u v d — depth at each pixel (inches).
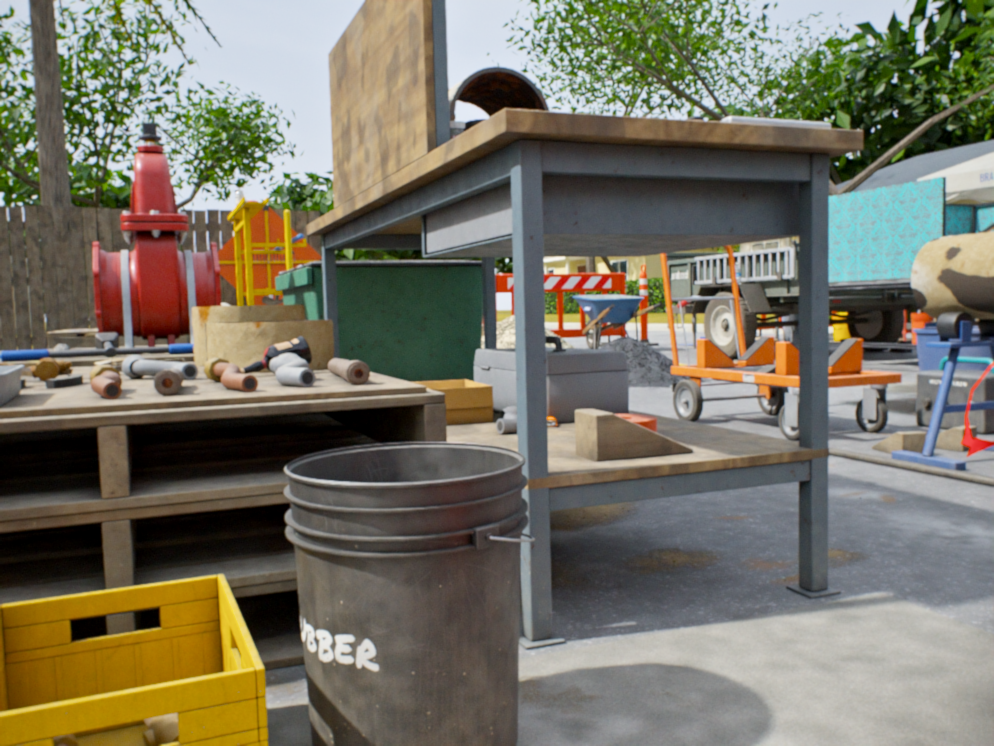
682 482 60.86
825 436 64.92
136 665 46.26
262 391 56.70
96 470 63.72
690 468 60.79
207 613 47.53
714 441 69.39
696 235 63.09
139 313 122.79
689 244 72.42
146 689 33.40
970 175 452.44
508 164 56.95
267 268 383.00
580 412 63.69
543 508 56.88
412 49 69.20
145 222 120.36
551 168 55.81
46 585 52.48
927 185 245.32
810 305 63.94
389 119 76.60
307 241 417.26
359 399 55.23
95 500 49.95
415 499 38.28
